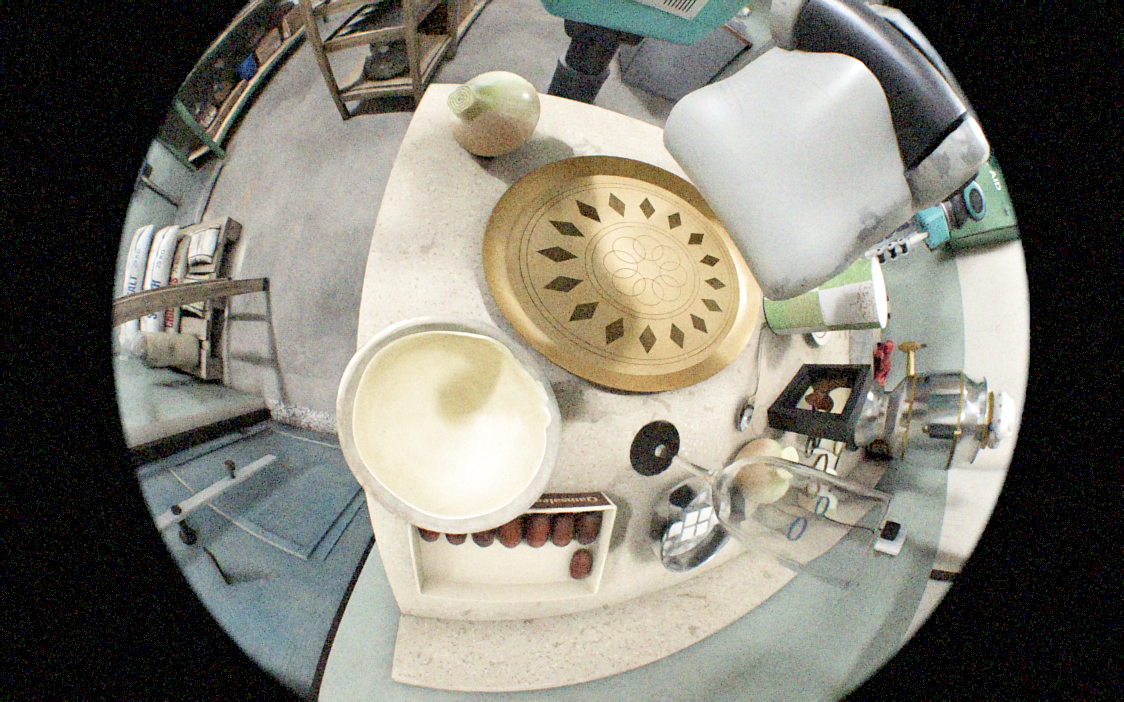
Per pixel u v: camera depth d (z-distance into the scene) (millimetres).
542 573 211
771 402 311
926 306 356
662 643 157
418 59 681
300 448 623
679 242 272
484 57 1123
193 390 384
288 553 209
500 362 179
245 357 712
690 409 269
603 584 231
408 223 202
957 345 228
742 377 294
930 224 137
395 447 160
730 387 287
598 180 250
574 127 252
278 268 799
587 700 91
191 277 414
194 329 471
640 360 250
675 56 1079
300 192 830
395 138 984
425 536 171
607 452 240
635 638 171
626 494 244
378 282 194
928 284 343
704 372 258
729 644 135
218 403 447
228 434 432
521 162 233
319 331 869
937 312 312
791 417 269
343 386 116
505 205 212
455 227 214
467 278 215
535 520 200
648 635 173
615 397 245
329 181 883
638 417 251
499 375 188
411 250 203
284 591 123
